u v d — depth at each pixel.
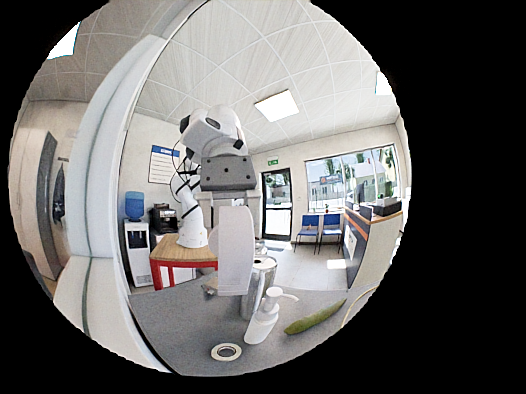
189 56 0.877
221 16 0.393
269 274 0.142
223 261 0.108
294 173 2.800
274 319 0.071
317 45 0.362
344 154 1.776
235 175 0.180
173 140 2.162
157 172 1.891
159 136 1.987
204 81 1.259
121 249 1.312
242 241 0.112
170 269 0.710
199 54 0.857
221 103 1.683
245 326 0.107
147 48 0.258
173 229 1.579
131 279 1.178
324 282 0.725
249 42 0.662
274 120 1.935
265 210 3.509
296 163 2.775
